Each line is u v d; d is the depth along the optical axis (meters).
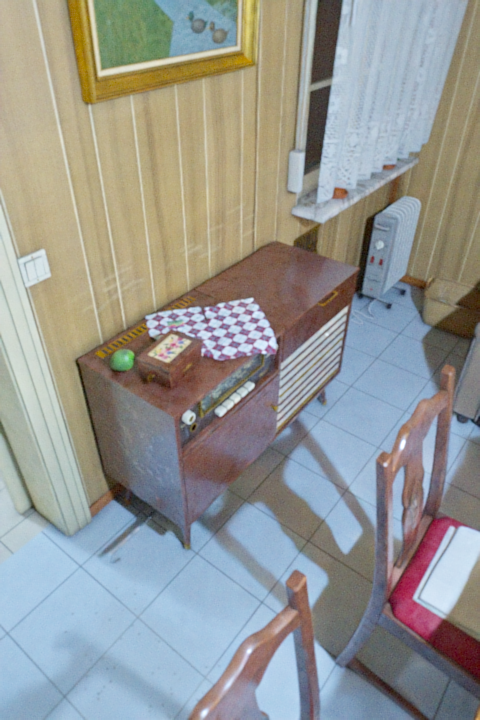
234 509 2.103
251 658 0.795
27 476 1.927
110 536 2.004
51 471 1.769
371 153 2.350
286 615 0.864
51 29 1.205
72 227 1.466
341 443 2.387
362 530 2.029
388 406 2.582
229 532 2.020
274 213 2.285
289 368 1.996
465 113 2.813
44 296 1.481
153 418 1.530
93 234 1.534
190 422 1.532
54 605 1.792
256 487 2.189
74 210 1.449
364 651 1.679
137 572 1.888
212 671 1.630
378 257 3.049
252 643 0.800
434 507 1.526
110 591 1.832
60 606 1.789
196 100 1.654
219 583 1.857
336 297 2.064
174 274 1.902
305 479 2.224
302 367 2.085
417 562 1.417
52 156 1.332
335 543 1.984
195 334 1.751
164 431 1.528
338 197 2.463
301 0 1.873
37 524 2.044
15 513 2.084
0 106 1.181
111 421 1.726
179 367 1.528
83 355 1.694
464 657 1.228
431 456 2.328
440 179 3.064
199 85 1.640
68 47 1.254
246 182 2.034
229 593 1.828
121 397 1.592
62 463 1.789
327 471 2.258
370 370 2.803
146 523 1.939
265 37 1.797
